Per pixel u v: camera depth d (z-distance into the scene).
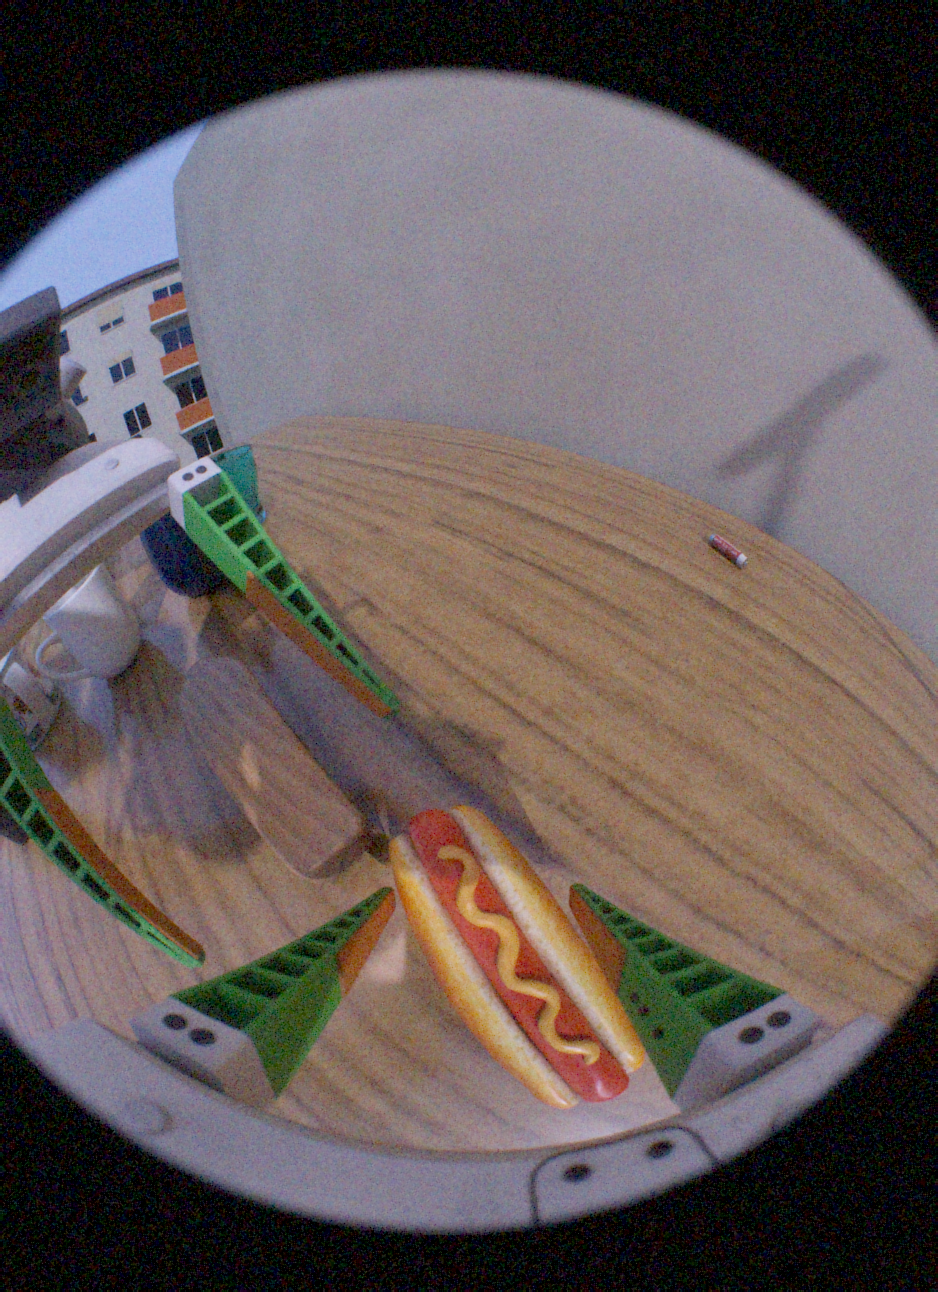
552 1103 0.051
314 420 0.855
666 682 0.218
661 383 0.362
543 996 0.082
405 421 0.693
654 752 0.188
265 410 1.214
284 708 0.231
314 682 0.244
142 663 0.274
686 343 0.292
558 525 0.351
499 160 0.175
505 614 0.271
